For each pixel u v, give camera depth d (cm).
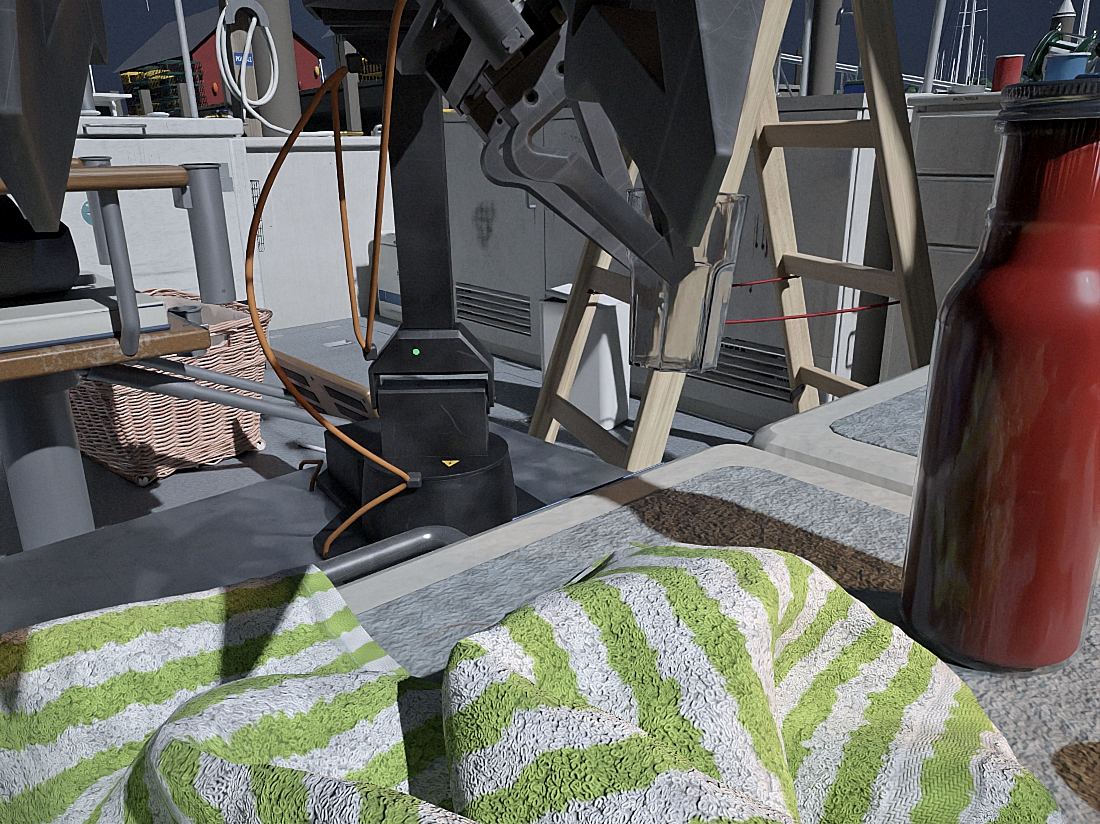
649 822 14.5
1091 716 26.0
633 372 261.0
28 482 140.0
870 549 36.1
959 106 184.3
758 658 18.5
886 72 139.3
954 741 21.3
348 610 29.7
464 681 17.3
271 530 76.7
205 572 69.6
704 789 14.7
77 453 145.0
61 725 22.8
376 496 69.2
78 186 111.7
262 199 55.1
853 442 48.7
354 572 39.3
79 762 22.7
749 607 19.1
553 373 177.5
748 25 8.1
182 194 121.9
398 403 69.6
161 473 205.9
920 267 151.1
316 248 367.5
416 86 60.9
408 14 53.4
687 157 8.1
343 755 19.2
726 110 7.6
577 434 164.8
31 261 121.3
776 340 219.1
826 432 50.3
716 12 8.1
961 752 20.5
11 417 136.5
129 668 24.6
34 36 6.9
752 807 14.6
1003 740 22.1
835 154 196.1
